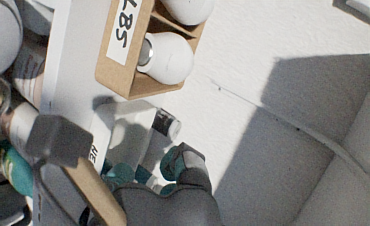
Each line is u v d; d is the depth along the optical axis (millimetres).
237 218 372
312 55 287
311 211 283
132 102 270
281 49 303
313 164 308
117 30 175
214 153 371
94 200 95
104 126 214
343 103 280
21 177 449
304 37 288
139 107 264
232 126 351
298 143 313
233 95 338
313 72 290
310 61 290
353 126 267
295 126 308
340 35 268
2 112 371
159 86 264
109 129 212
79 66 176
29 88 374
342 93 278
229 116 350
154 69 218
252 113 335
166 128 331
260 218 355
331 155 296
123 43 175
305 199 320
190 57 243
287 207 333
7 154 462
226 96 347
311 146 306
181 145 173
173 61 225
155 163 425
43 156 76
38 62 365
